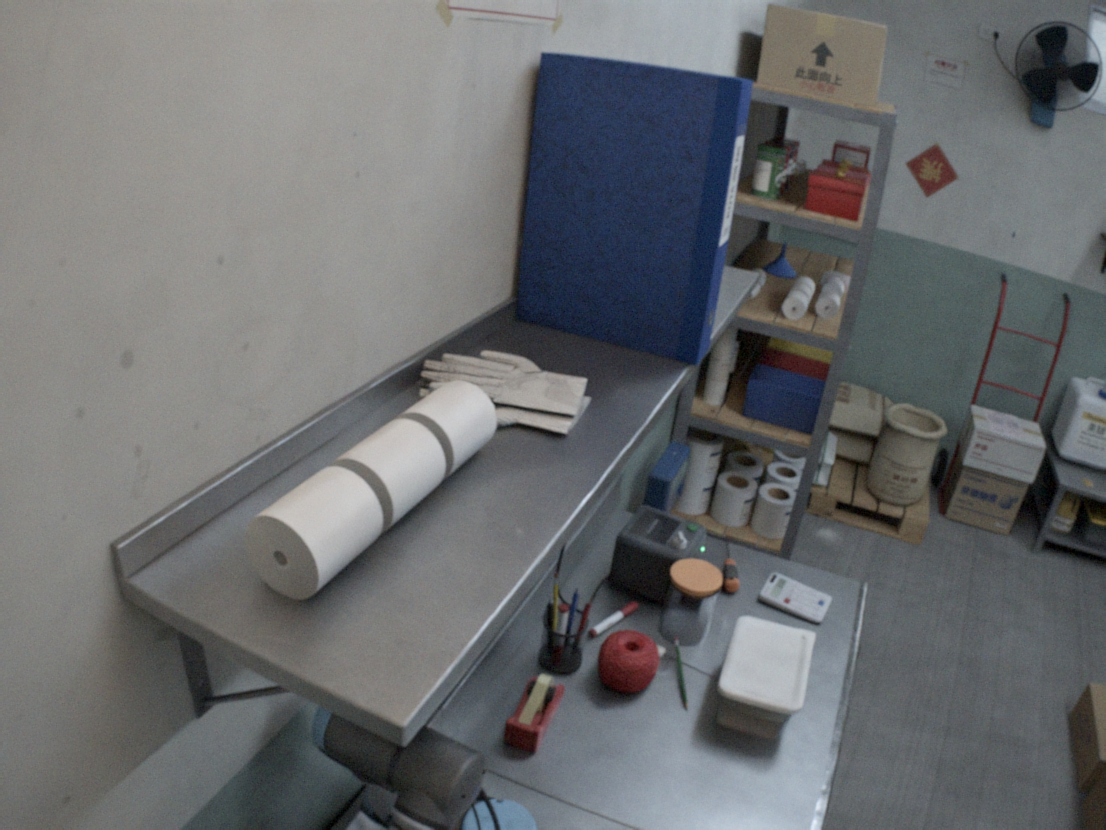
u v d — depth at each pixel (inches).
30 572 18.80
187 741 26.76
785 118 116.67
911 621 116.13
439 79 31.28
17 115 15.07
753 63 91.53
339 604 22.29
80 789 21.64
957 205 140.68
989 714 97.39
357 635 21.25
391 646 21.03
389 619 21.98
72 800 21.31
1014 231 135.76
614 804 46.49
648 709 54.13
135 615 23.13
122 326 20.19
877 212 79.05
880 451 136.72
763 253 116.53
